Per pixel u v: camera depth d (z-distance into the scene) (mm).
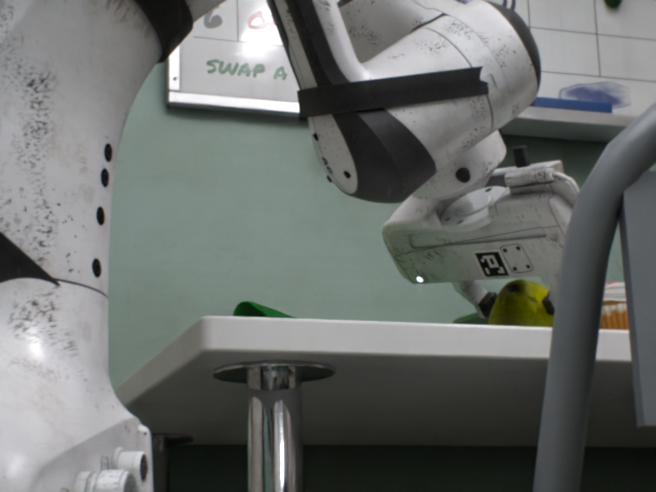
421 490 1544
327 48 922
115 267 1495
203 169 1557
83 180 572
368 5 1013
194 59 1573
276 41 1613
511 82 958
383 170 929
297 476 935
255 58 1598
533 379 1050
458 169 1061
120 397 1166
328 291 1569
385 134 920
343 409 1205
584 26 1760
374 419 1288
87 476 497
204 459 1473
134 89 612
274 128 1599
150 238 1516
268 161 1586
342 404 1170
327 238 1585
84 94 576
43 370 521
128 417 565
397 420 1301
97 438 523
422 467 1552
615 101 1745
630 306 615
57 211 558
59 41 568
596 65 1751
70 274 557
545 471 646
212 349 883
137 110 1550
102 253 583
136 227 1514
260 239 1558
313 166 1603
